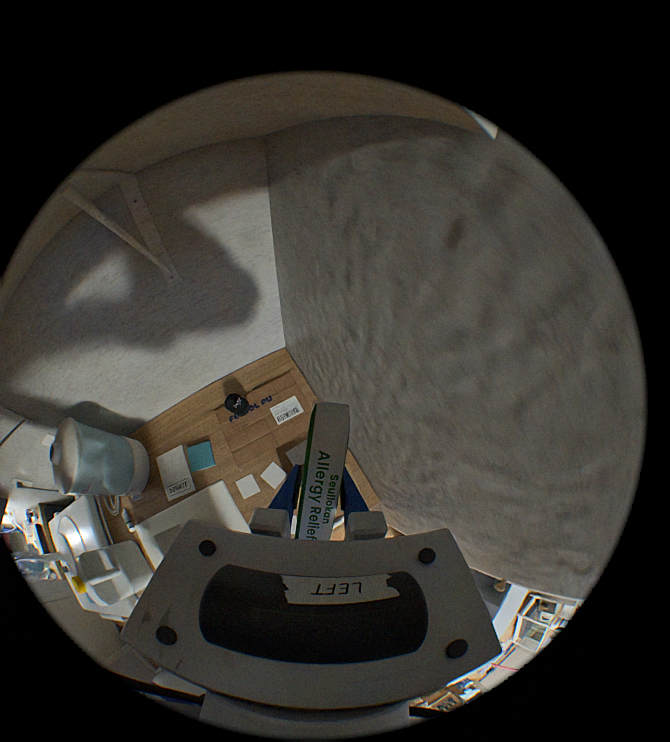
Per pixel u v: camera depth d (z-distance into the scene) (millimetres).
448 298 91
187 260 206
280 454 457
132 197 66
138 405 390
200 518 388
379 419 260
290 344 502
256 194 163
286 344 543
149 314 239
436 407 149
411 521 305
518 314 54
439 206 53
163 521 371
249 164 112
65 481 148
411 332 136
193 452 437
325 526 93
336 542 54
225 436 460
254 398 498
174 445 447
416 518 279
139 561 287
